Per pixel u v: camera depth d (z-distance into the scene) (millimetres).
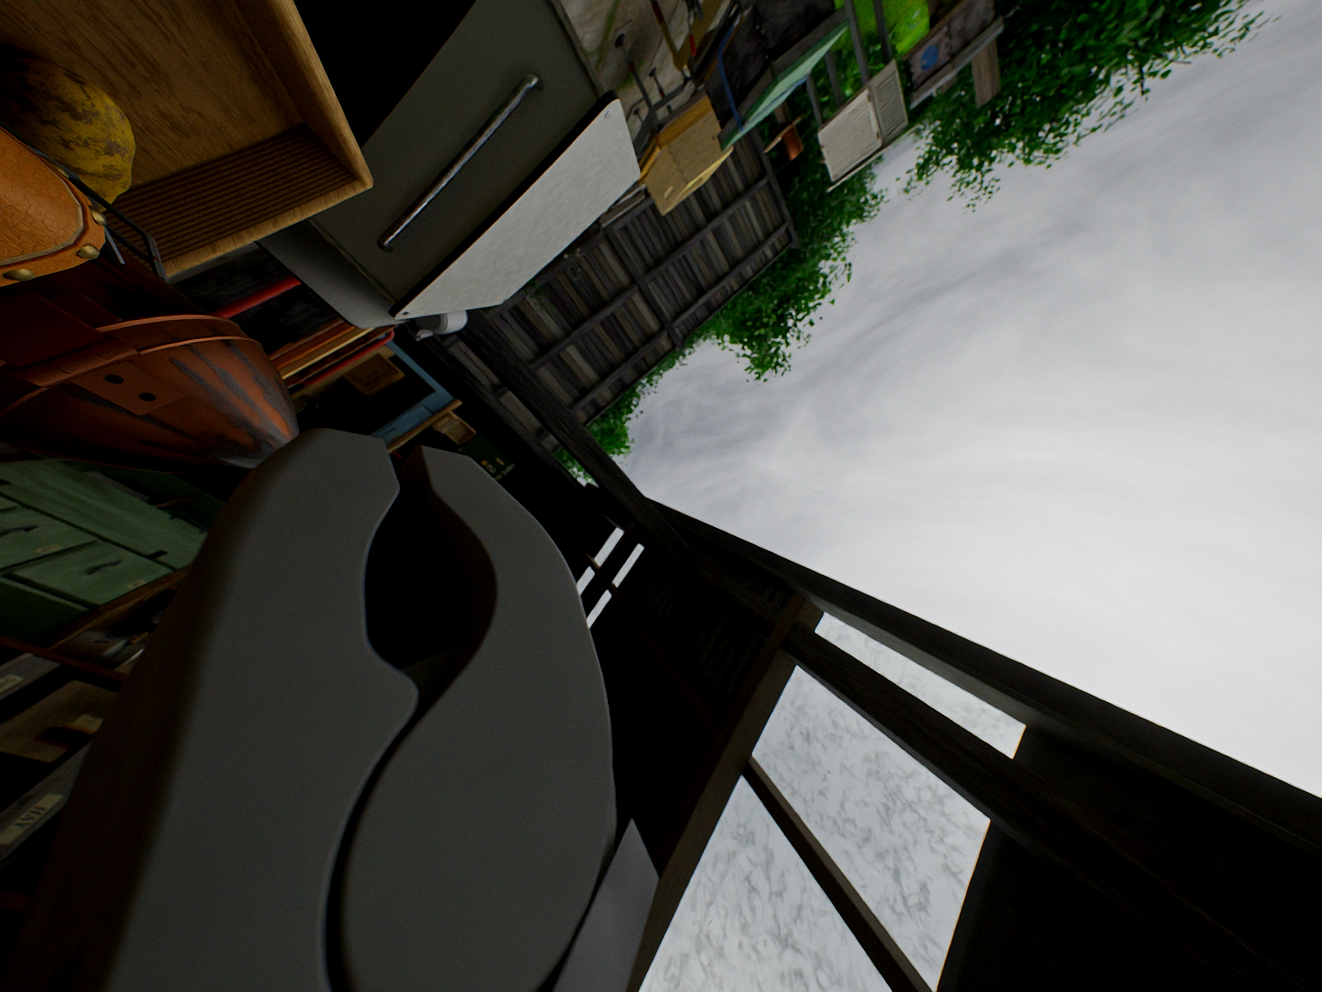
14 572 1737
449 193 547
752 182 4938
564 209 693
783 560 1857
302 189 375
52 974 57
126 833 53
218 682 57
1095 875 770
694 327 4814
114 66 276
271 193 367
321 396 3062
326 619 68
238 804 52
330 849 54
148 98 297
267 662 61
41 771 1699
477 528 102
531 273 916
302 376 1713
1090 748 936
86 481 2311
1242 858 834
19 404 179
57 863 78
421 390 3407
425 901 57
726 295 4980
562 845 70
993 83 3184
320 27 556
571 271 4053
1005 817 861
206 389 206
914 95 3041
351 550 79
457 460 124
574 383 4202
